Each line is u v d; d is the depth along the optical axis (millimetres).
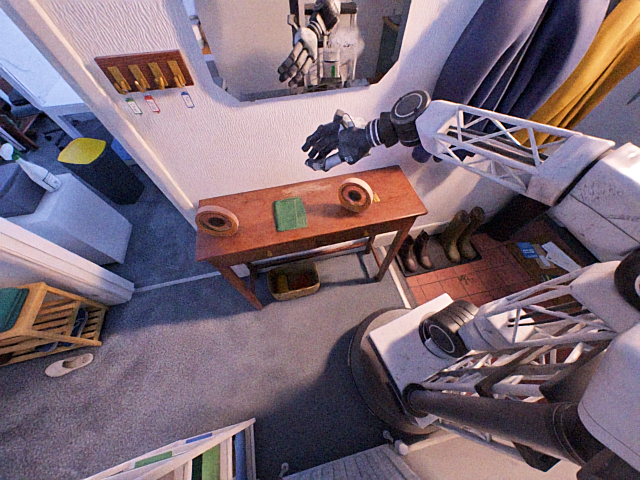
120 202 2087
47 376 1395
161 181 896
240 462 1053
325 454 1188
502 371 452
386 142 526
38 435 1250
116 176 1922
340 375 1373
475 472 761
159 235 1931
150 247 1869
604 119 1231
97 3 515
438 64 790
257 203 1012
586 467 185
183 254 1830
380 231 1055
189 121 755
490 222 1872
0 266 1095
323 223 949
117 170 1928
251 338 1490
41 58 1768
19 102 2210
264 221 958
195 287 1681
